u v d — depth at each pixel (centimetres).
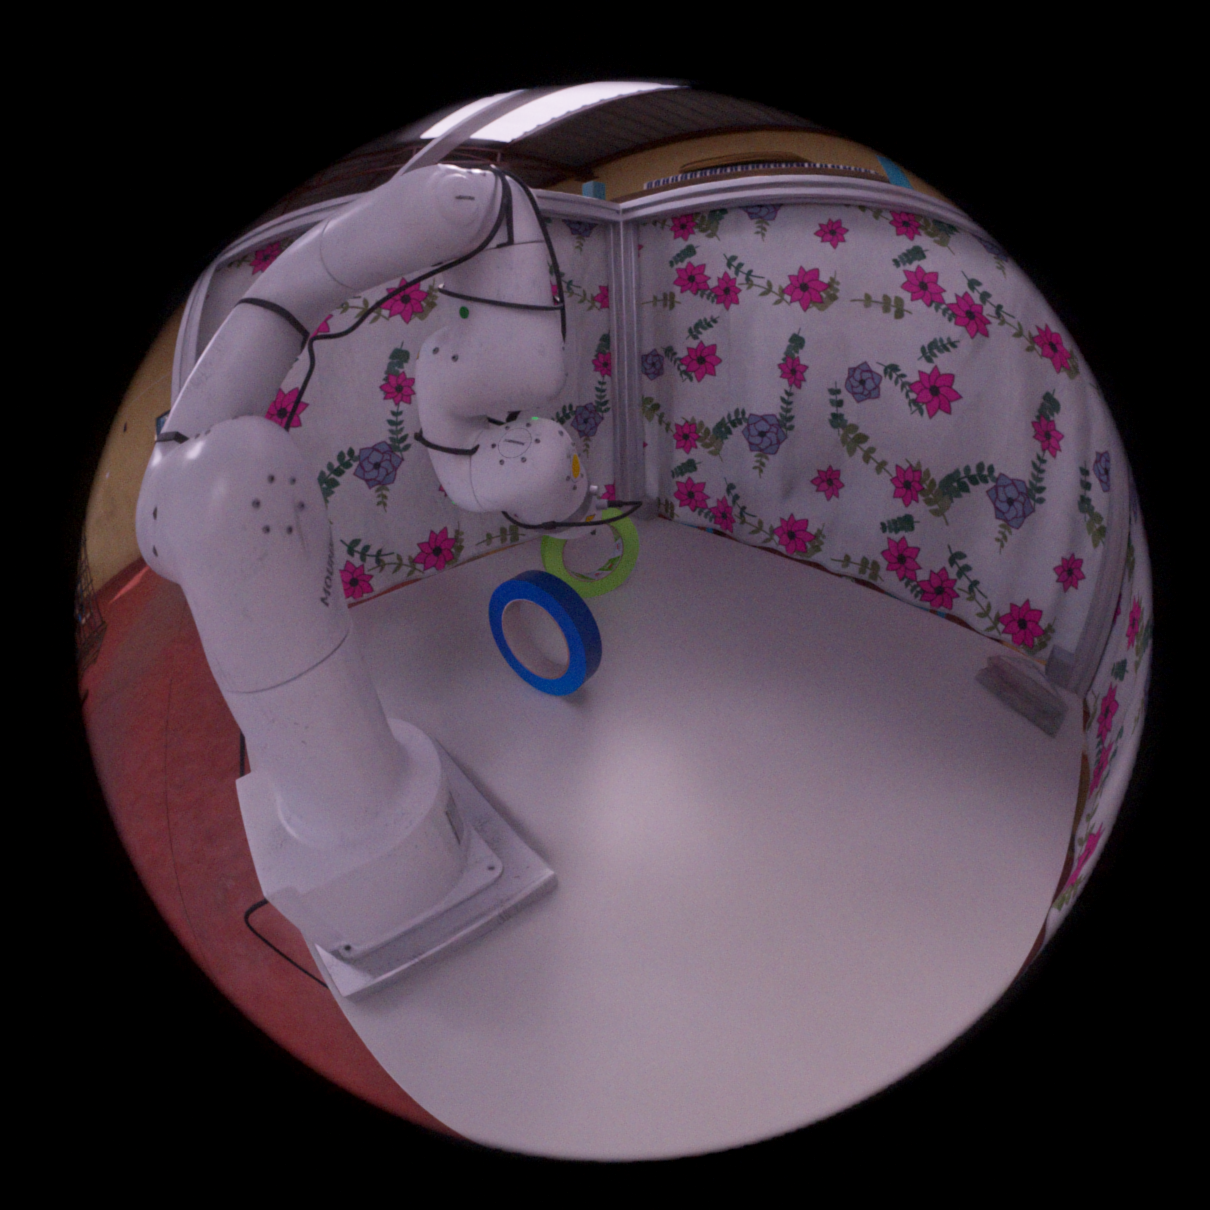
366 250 18.0
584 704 44.8
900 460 54.1
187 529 12.3
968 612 53.9
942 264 34.6
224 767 144.9
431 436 35.4
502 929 25.5
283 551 15.2
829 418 60.0
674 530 84.0
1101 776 22.7
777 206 47.3
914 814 30.6
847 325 50.7
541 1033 19.3
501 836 30.1
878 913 24.1
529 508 39.7
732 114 163.5
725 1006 20.4
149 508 13.4
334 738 19.2
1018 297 27.2
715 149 228.1
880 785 33.8
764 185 42.8
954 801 30.8
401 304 51.1
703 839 31.4
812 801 33.4
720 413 73.6
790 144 181.2
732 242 55.8
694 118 187.6
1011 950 16.4
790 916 25.3
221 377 18.5
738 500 76.5
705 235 58.5
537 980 22.5
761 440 68.7
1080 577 37.6
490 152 246.9
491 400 32.8
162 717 165.1
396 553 67.4
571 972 23.0
